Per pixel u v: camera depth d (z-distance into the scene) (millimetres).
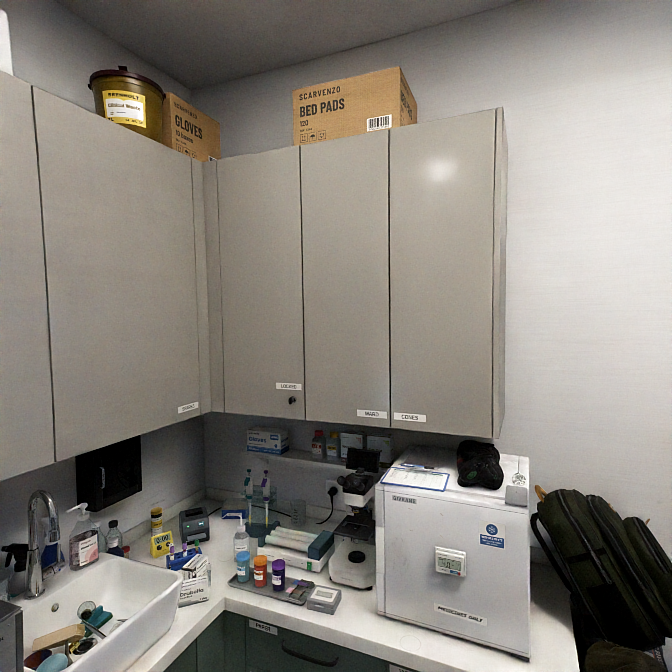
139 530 1956
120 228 1441
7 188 1142
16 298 1160
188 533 1872
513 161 1684
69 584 1396
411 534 1360
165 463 2106
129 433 1481
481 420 1423
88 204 1340
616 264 1575
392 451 1886
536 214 1664
